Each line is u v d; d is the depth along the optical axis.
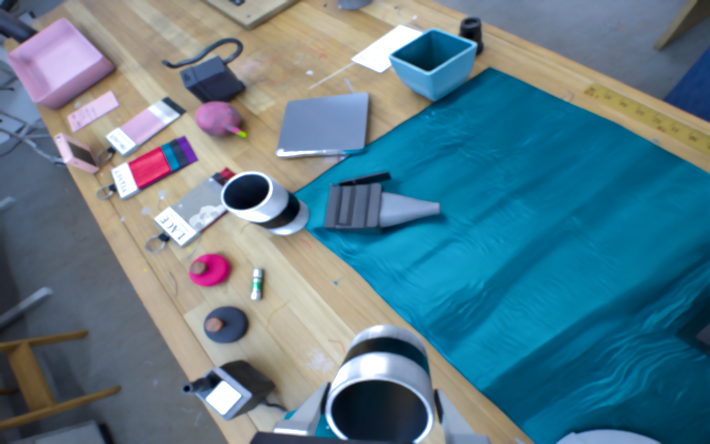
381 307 0.448
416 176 0.505
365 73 0.604
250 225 0.541
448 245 0.457
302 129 0.565
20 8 3.227
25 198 2.101
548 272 0.416
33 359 1.338
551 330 0.392
